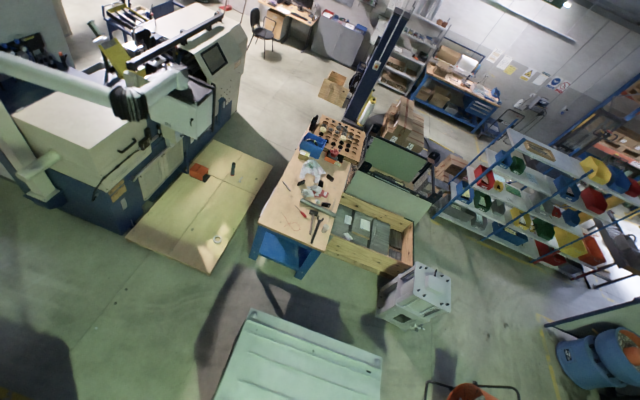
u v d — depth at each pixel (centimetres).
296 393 197.8
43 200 265.4
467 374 344.7
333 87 610.2
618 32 588.0
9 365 232.2
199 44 327.7
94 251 302.9
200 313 297.5
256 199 408.3
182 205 352.6
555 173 646.2
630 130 687.0
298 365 208.7
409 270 327.4
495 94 705.8
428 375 329.8
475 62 670.8
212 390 261.9
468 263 457.9
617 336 346.0
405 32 650.7
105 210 283.2
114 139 238.2
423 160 477.8
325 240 294.4
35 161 222.0
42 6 254.5
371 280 384.2
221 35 355.6
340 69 743.7
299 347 216.3
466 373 345.1
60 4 465.9
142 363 258.5
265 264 352.3
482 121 718.2
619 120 584.6
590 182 370.6
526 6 600.0
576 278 501.8
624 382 341.7
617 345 337.8
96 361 249.8
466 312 399.1
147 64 354.6
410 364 331.3
